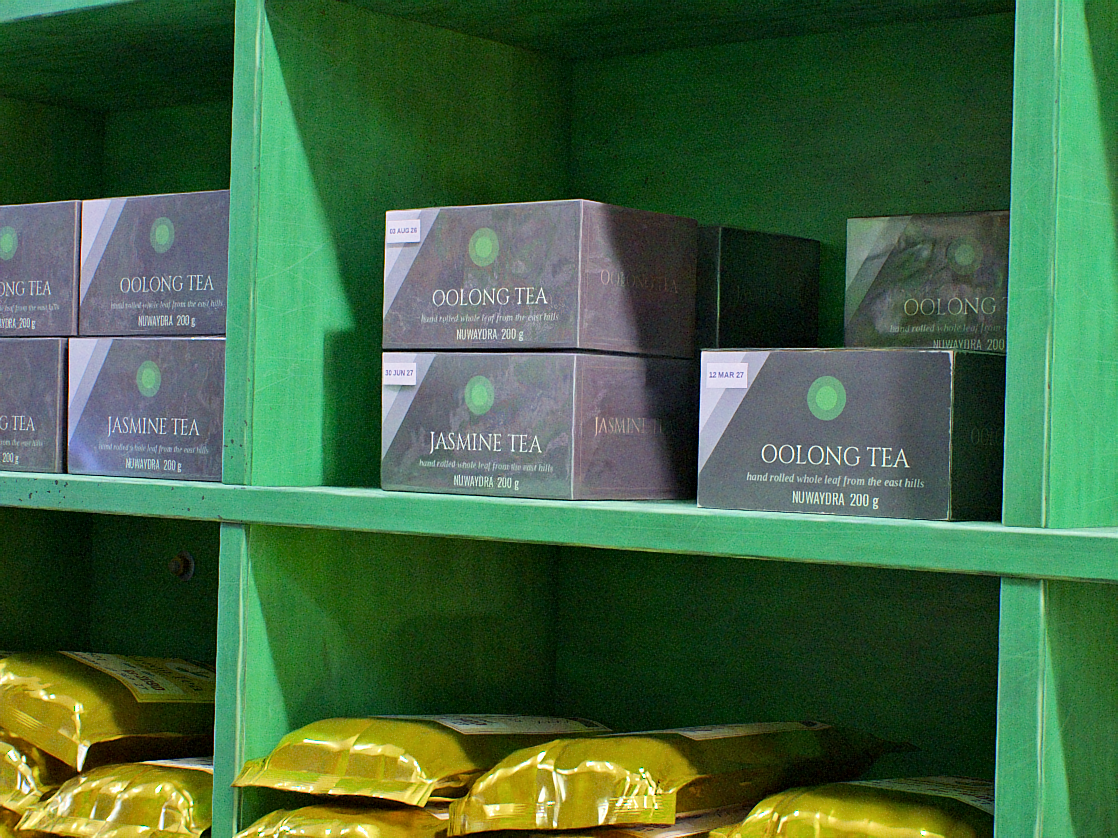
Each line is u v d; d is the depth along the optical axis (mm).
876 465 883
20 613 1513
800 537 868
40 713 1202
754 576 1198
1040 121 808
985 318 987
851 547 853
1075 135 819
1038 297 806
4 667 1240
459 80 1206
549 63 1271
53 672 1225
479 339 1025
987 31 1114
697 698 1220
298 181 1106
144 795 1121
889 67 1151
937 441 865
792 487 909
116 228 1206
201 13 1172
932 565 830
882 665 1145
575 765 955
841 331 1166
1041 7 808
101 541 1557
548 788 962
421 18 1168
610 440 1008
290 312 1103
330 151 1125
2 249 1269
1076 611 827
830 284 1171
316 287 1118
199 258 1161
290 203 1102
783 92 1193
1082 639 832
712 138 1223
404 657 1178
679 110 1238
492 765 1040
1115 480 854
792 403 910
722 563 1212
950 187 1126
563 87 1282
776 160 1195
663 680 1236
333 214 1127
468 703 1222
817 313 1155
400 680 1175
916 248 1011
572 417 987
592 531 936
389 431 1061
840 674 1161
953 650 1118
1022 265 811
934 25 1134
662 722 1236
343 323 1135
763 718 1192
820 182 1177
